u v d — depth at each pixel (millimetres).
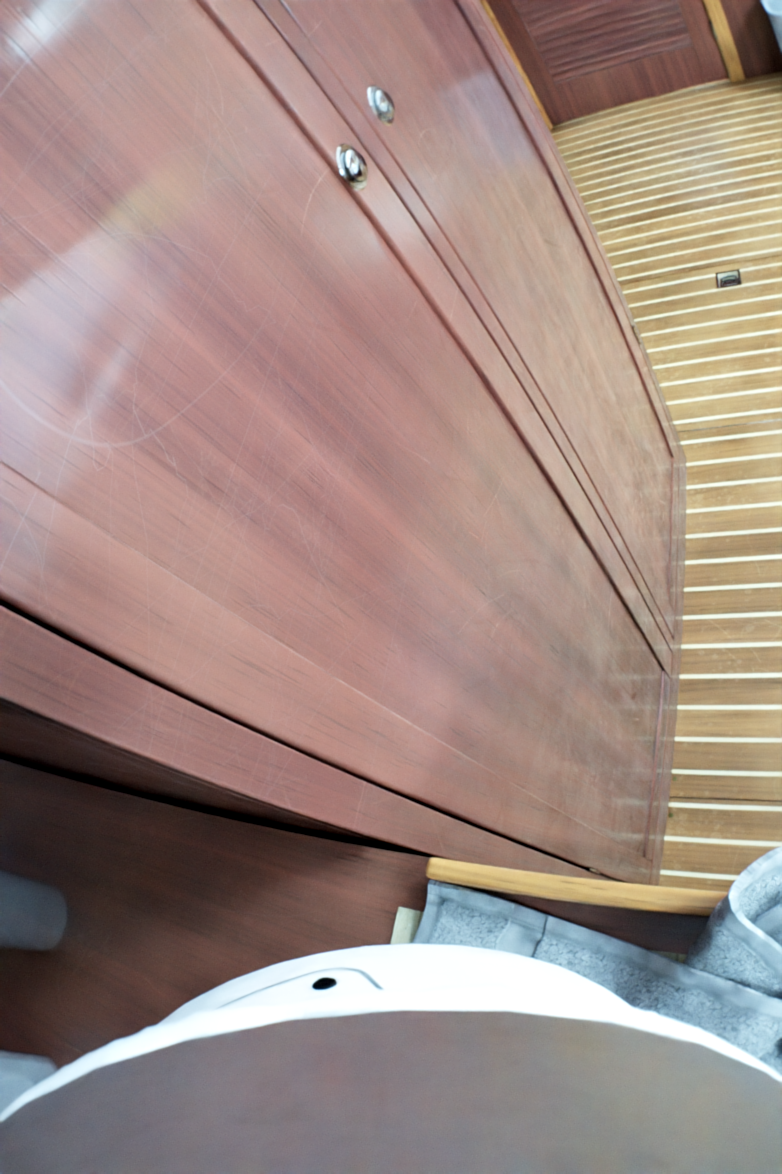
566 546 719
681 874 1013
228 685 322
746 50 1708
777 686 1065
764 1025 250
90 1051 456
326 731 378
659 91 1939
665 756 1055
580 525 748
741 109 1739
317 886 430
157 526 299
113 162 278
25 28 231
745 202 1566
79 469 267
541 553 660
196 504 318
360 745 403
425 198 507
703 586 1213
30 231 245
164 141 302
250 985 76
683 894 295
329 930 411
